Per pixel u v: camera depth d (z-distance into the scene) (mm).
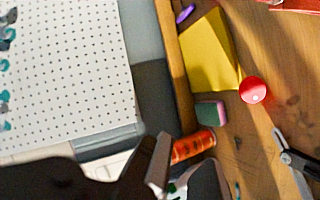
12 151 299
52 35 342
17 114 309
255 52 253
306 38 161
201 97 455
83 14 371
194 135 424
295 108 203
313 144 177
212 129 439
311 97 174
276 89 231
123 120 426
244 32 262
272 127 252
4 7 273
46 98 343
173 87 477
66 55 361
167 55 460
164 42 456
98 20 389
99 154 412
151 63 469
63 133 361
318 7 106
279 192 244
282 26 190
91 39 385
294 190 210
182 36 435
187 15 394
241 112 322
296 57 184
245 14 245
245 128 319
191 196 66
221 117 363
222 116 364
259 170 294
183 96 480
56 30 345
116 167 418
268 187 272
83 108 383
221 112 364
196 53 398
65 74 362
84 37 377
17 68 307
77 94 376
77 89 376
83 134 383
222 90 364
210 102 377
